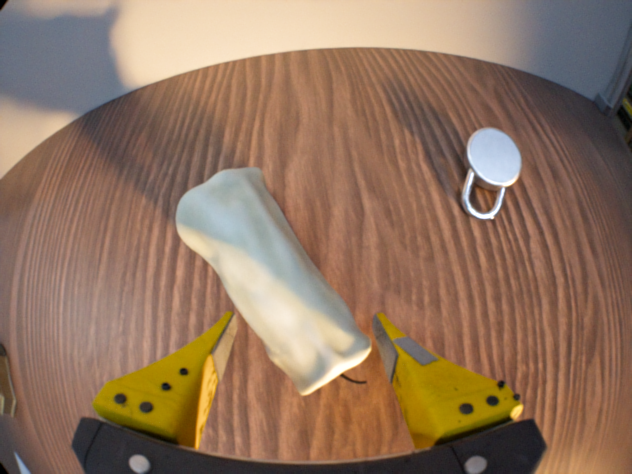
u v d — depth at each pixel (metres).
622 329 0.134
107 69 0.226
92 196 0.203
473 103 0.246
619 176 0.221
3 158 0.219
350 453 0.126
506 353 0.146
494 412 0.058
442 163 0.209
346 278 0.171
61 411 0.114
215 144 0.219
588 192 0.203
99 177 0.212
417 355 0.094
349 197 0.195
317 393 0.143
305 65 0.268
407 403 0.082
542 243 0.179
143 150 0.222
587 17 0.128
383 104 0.238
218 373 0.096
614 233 0.181
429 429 0.062
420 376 0.081
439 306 0.162
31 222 0.195
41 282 0.165
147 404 0.058
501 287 0.166
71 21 0.124
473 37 0.262
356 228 0.185
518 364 0.142
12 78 0.110
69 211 0.197
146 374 0.072
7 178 0.244
